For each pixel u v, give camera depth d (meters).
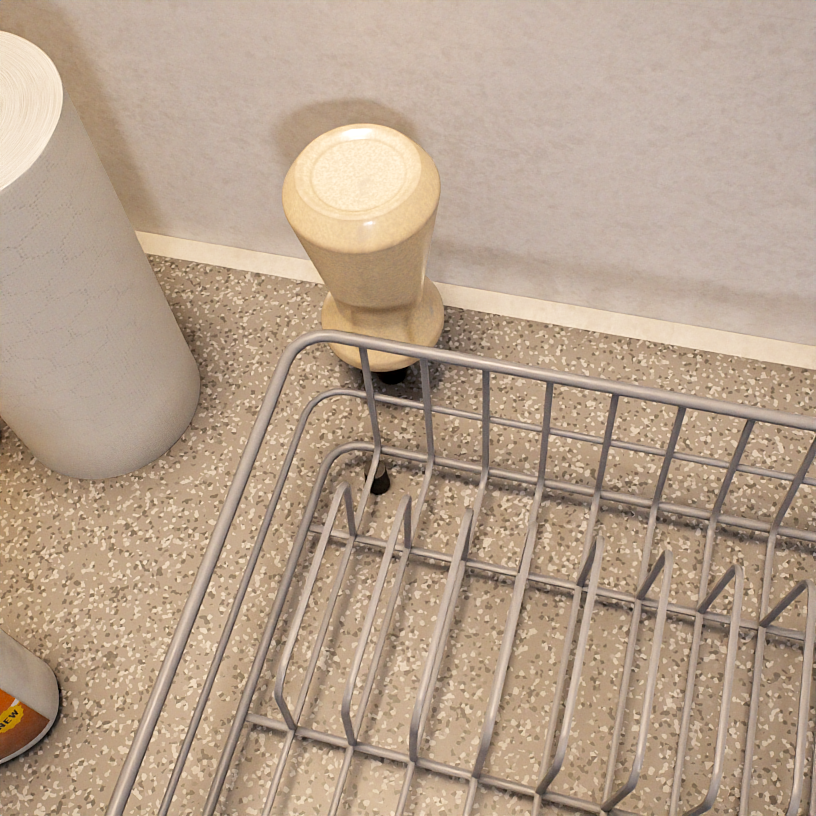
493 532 0.569
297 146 0.574
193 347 0.645
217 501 0.591
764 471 0.494
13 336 0.477
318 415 0.614
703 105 0.476
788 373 0.606
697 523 0.563
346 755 0.493
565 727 0.419
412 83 0.511
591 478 0.581
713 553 0.554
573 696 0.425
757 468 0.495
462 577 0.534
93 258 0.475
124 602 0.564
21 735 0.507
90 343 0.505
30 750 0.528
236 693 0.535
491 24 0.468
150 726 0.406
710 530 0.535
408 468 0.592
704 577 0.523
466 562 0.539
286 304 0.656
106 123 0.600
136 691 0.539
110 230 0.484
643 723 0.418
